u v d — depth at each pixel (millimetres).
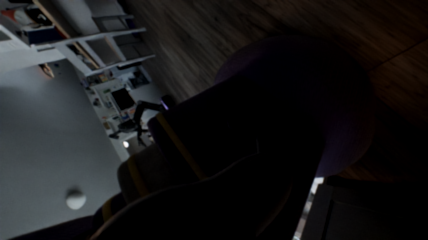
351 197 320
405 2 173
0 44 919
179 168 152
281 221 141
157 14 861
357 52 242
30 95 1954
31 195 1199
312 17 265
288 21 304
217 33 515
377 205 266
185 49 823
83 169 2075
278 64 229
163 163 183
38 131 1723
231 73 337
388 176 314
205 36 586
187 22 636
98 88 4245
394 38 199
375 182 349
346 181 421
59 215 1323
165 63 1409
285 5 290
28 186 1223
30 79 2151
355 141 204
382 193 277
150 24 1086
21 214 1035
